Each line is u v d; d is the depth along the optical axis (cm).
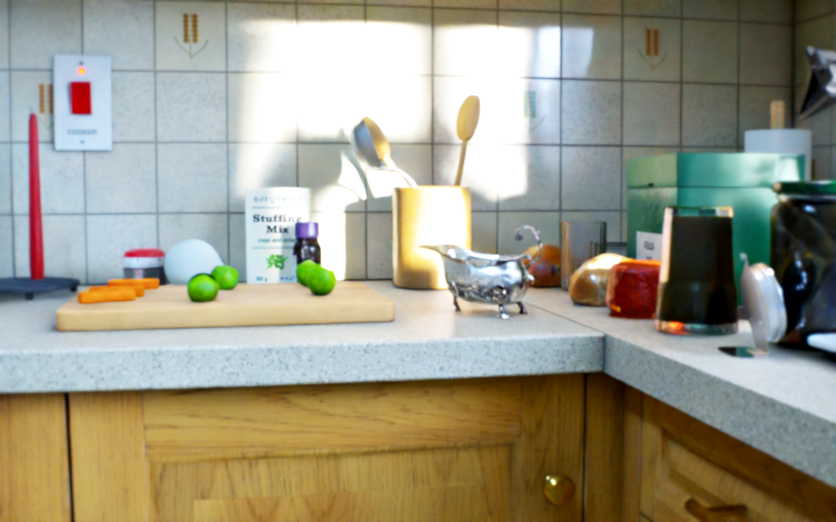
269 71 141.9
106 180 138.5
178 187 140.6
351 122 144.8
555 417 93.5
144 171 139.5
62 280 128.8
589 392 93.9
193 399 86.7
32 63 135.3
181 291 109.6
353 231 146.1
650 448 88.4
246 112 141.7
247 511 88.5
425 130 147.1
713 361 74.1
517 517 93.7
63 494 85.1
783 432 59.0
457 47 147.0
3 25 134.2
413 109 146.5
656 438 87.1
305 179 144.1
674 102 154.6
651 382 79.4
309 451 89.2
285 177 143.5
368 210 146.2
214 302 98.2
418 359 86.6
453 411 91.5
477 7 147.2
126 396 85.5
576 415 93.9
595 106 152.0
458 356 87.3
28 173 129.3
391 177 146.5
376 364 85.9
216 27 140.0
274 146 142.8
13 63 134.8
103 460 85.5
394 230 134.9
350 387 89.4
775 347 80.5
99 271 139.3
